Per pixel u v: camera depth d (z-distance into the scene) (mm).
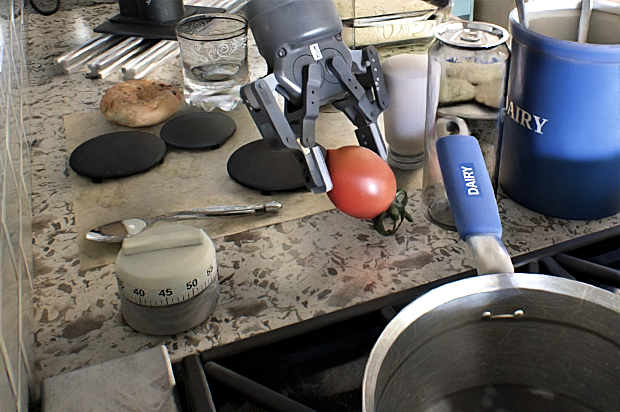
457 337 374
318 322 449
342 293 525
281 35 561
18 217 504
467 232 417
